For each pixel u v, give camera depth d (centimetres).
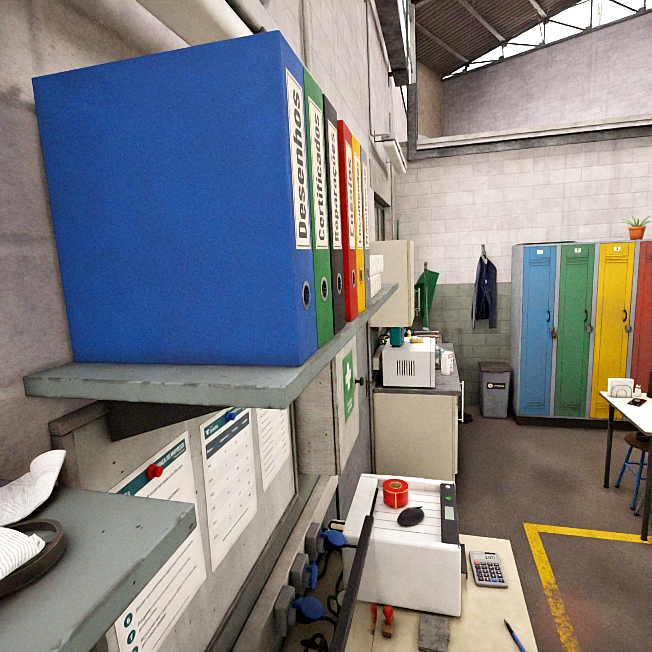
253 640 90.9
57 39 48.7
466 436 410.0
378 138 332.0
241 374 40.9
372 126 299.8
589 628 199.3
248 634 92.4
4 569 23.7
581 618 204.9
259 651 92.3
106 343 48.0
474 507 297.4
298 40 136.2
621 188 415.9
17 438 43.8
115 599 25.0
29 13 45.3
